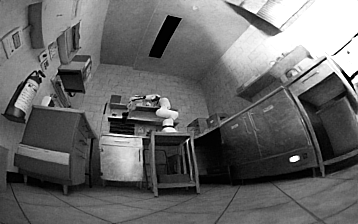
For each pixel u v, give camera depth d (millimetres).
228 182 1887
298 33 1276
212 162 2658
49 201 366
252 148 1187
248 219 320
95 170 1855
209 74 3501
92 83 2693
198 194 1082
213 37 2526
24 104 546
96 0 1018
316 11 824
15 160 487
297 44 1233
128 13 1897
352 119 497
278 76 1672
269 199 514
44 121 806
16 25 252
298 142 793
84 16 1115
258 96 2055
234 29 2300
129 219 393
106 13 1784
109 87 2795
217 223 337
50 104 973
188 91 3505
